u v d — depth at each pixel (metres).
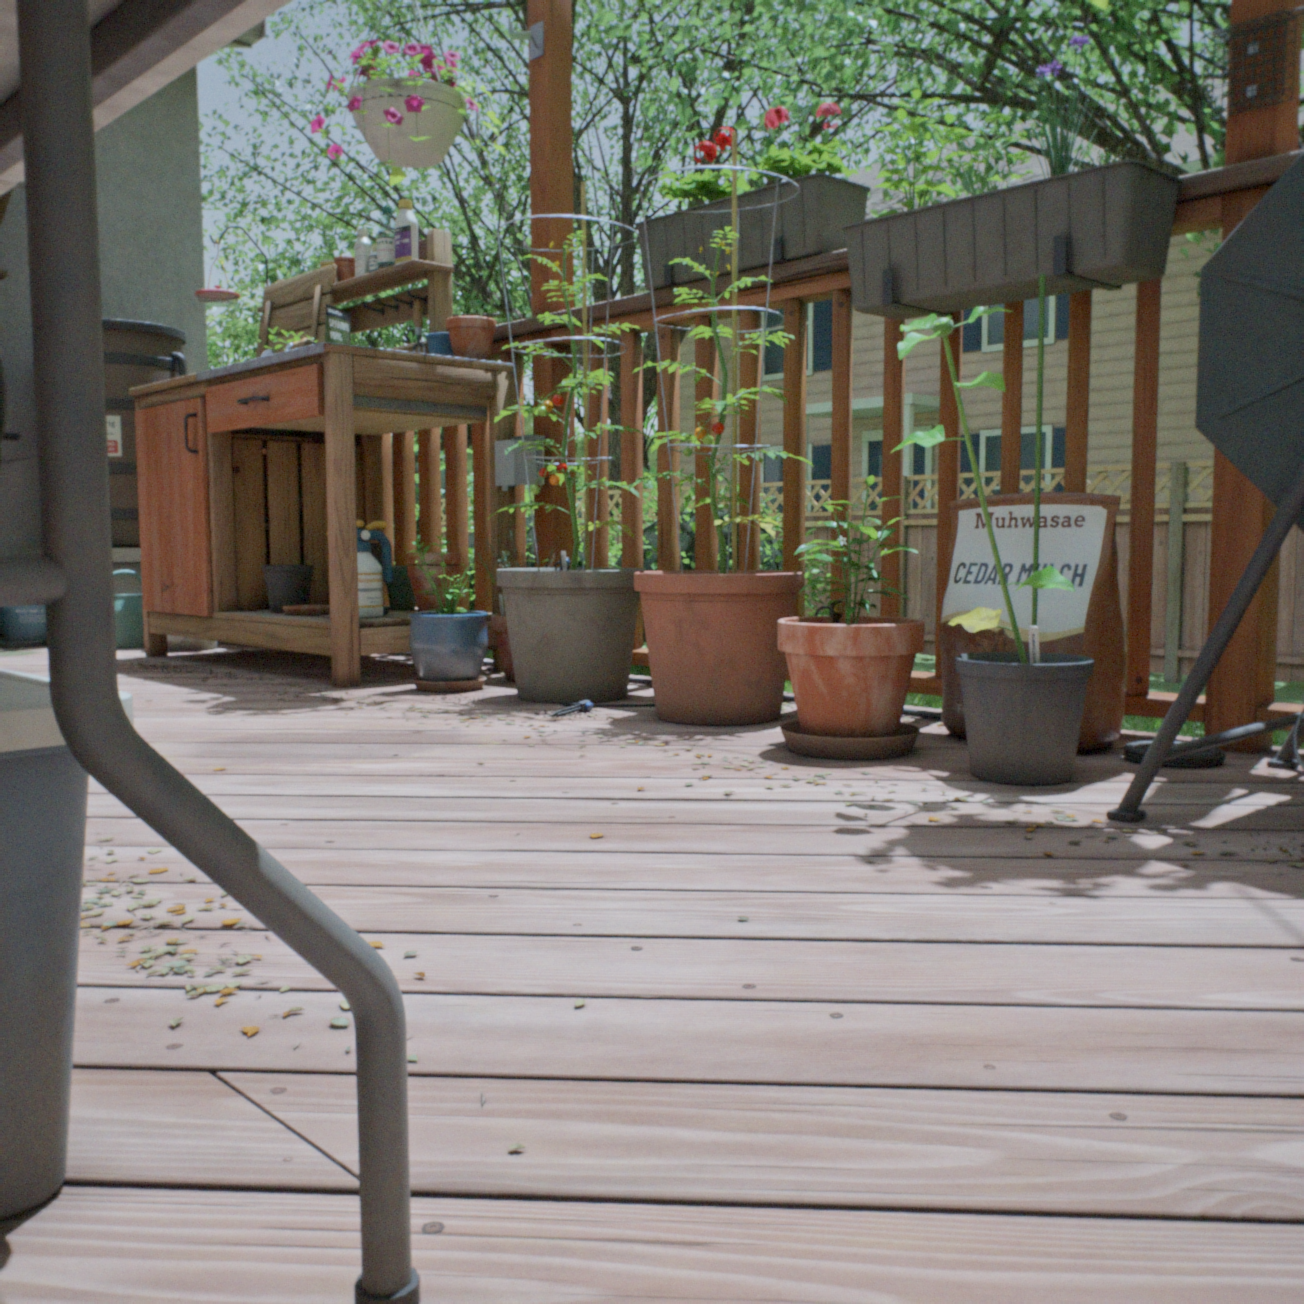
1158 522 8.743
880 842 1.556
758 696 2.557
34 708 0.651
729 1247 0.667
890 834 1.598
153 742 2.365
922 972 1.092
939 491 2.617
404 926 1.225
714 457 2.626
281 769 2.077
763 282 2.901
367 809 1.764
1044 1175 0.741
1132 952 1.141
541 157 3.494
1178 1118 0.813
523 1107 0.832
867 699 2.141
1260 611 2.166
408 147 3.137
